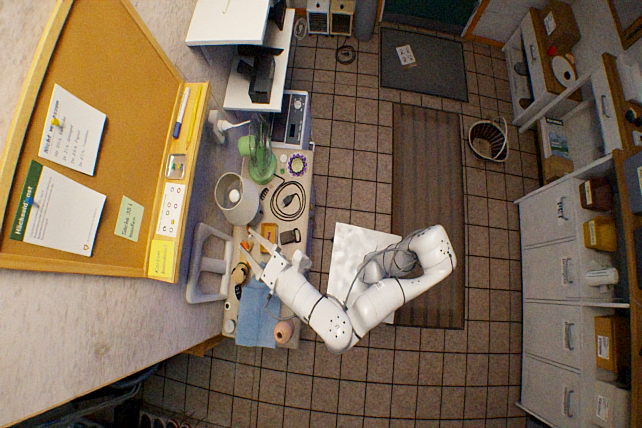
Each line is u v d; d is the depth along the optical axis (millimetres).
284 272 581
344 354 1696
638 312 836
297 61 2100
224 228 1085
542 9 1674
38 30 276
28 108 272
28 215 289
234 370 1686
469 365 1656
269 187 1200
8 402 258
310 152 1227
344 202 1878
